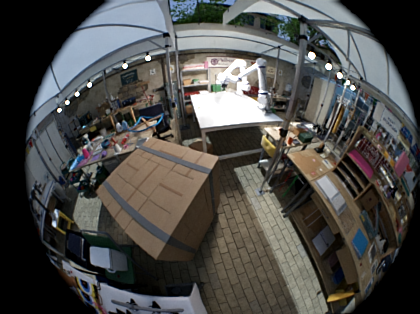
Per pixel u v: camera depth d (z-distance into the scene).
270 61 3.087
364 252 0.285
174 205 0.615
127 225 0.486
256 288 0.775
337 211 0.639
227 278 0.889
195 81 2.775
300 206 1.335
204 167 0.821
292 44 1.637
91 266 0.311
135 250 0.983
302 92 4.254
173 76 2.806
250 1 0.220
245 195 1.665
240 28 1.341
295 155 1.154
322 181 0.891
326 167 1.034
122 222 0.490
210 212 1.151
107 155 1.119
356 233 0.455
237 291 0.766
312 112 3.333
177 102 3.147
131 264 0.580
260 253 1.086
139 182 0.708
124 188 0.659
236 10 0.365
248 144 2.527
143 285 0.629
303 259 0.939
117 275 0.440
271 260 1.009
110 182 0.680
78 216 0.984
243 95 2.600
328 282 0.494
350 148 0.783
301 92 4.245
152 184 0.705
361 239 0.381
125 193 0.632
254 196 1.655
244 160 2.174
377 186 0.432
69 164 0.935
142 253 0.980
